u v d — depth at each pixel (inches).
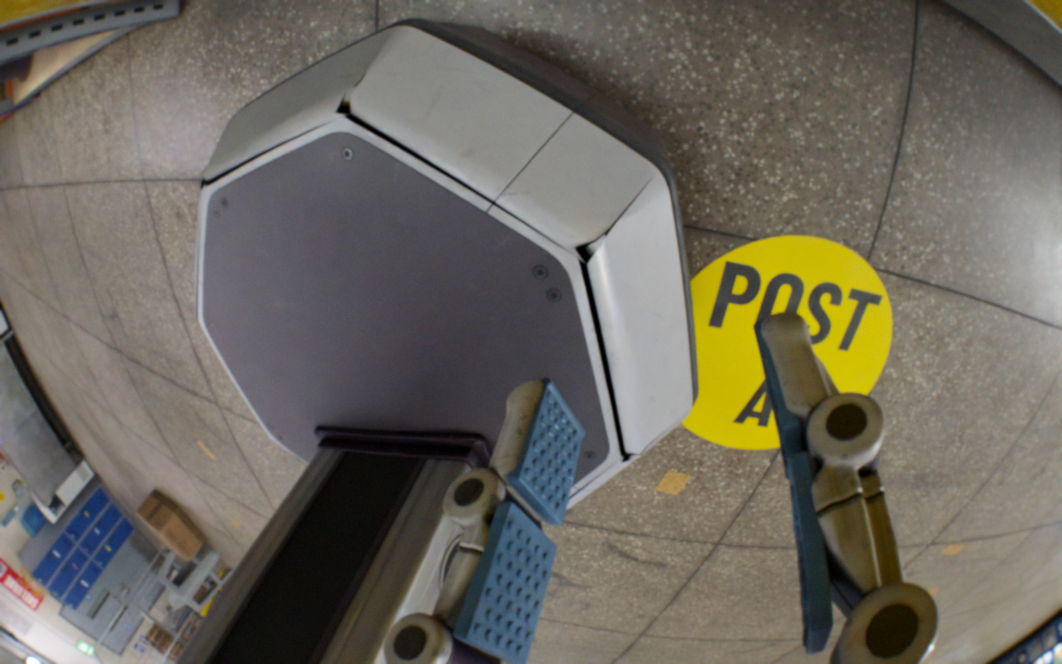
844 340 18.91
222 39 18.97
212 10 18.06
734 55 14.49
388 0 16.54
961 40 9.92
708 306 20.22
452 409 12.98
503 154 9.72
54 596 89.80
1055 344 13.46
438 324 11.49
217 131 22.22
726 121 15.96
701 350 21.48
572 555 34.23
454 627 3.10
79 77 22.81
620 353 10.79
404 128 9.27
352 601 9.04
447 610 3.08
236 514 56.95
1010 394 16.35
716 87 15.39
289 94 11.09
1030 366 14.95
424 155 9.37
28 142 30.22
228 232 11.99
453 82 9.96
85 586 109.84
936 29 10.33
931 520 23.20
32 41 9.05
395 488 12.46
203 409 40.54
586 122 10.49
